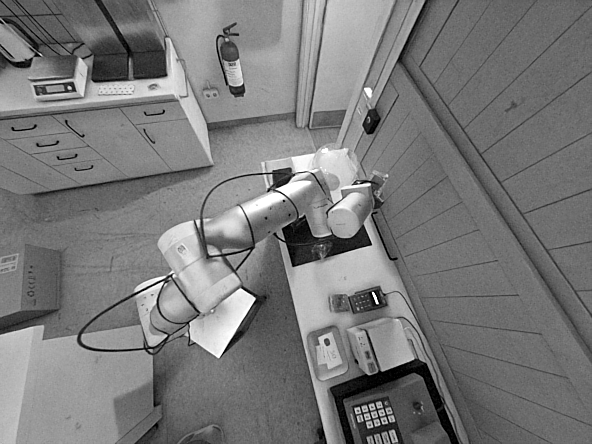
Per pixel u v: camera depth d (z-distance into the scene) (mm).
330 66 1856
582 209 407
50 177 1736
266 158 2303
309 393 1552
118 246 1829
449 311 764
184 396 1486
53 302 1589
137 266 1781
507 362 595
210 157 2090
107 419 1041
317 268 1002
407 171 819
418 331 935
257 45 1740
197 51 1671
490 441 711
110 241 1839
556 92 407
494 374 642
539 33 412
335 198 1153
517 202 508
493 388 656
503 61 476
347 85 2061
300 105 2219
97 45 1329
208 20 1517
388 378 773
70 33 1395
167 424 1424
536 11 410
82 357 986
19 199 1911
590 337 432
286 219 526
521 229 508
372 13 1551
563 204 431
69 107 1259
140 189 2045
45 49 1394
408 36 674
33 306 1454
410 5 689
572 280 442
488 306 614
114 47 1358
